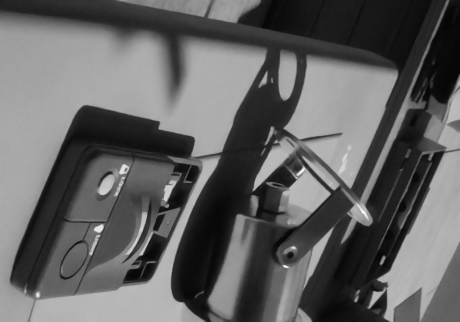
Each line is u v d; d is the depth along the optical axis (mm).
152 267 501
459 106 2187
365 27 2147
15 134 347
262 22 2270
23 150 357
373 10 2133
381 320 2541
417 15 2083
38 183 378
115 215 413
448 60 2119
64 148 382
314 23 2206
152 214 432
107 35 371
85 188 382
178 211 493
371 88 724
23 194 372
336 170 747
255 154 572
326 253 2241
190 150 489
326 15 2192
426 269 6899
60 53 347
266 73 528
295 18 2231
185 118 466
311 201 726
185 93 453
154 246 501
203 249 574
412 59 2086
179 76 439
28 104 345
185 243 544
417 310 2481
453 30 2061
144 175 422
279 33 588
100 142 393
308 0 2210
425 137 2457
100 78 380
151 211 431
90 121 390
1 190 357
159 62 416
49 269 388
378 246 2252
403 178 2203
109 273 438
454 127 3811
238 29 507
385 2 2116
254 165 580
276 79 545
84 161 378
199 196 529
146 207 429
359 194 2184
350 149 754
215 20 507
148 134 440
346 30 2171
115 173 399
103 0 403
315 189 720
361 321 2474
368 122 763
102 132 403
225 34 473
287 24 2243
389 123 2130
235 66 488
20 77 333
